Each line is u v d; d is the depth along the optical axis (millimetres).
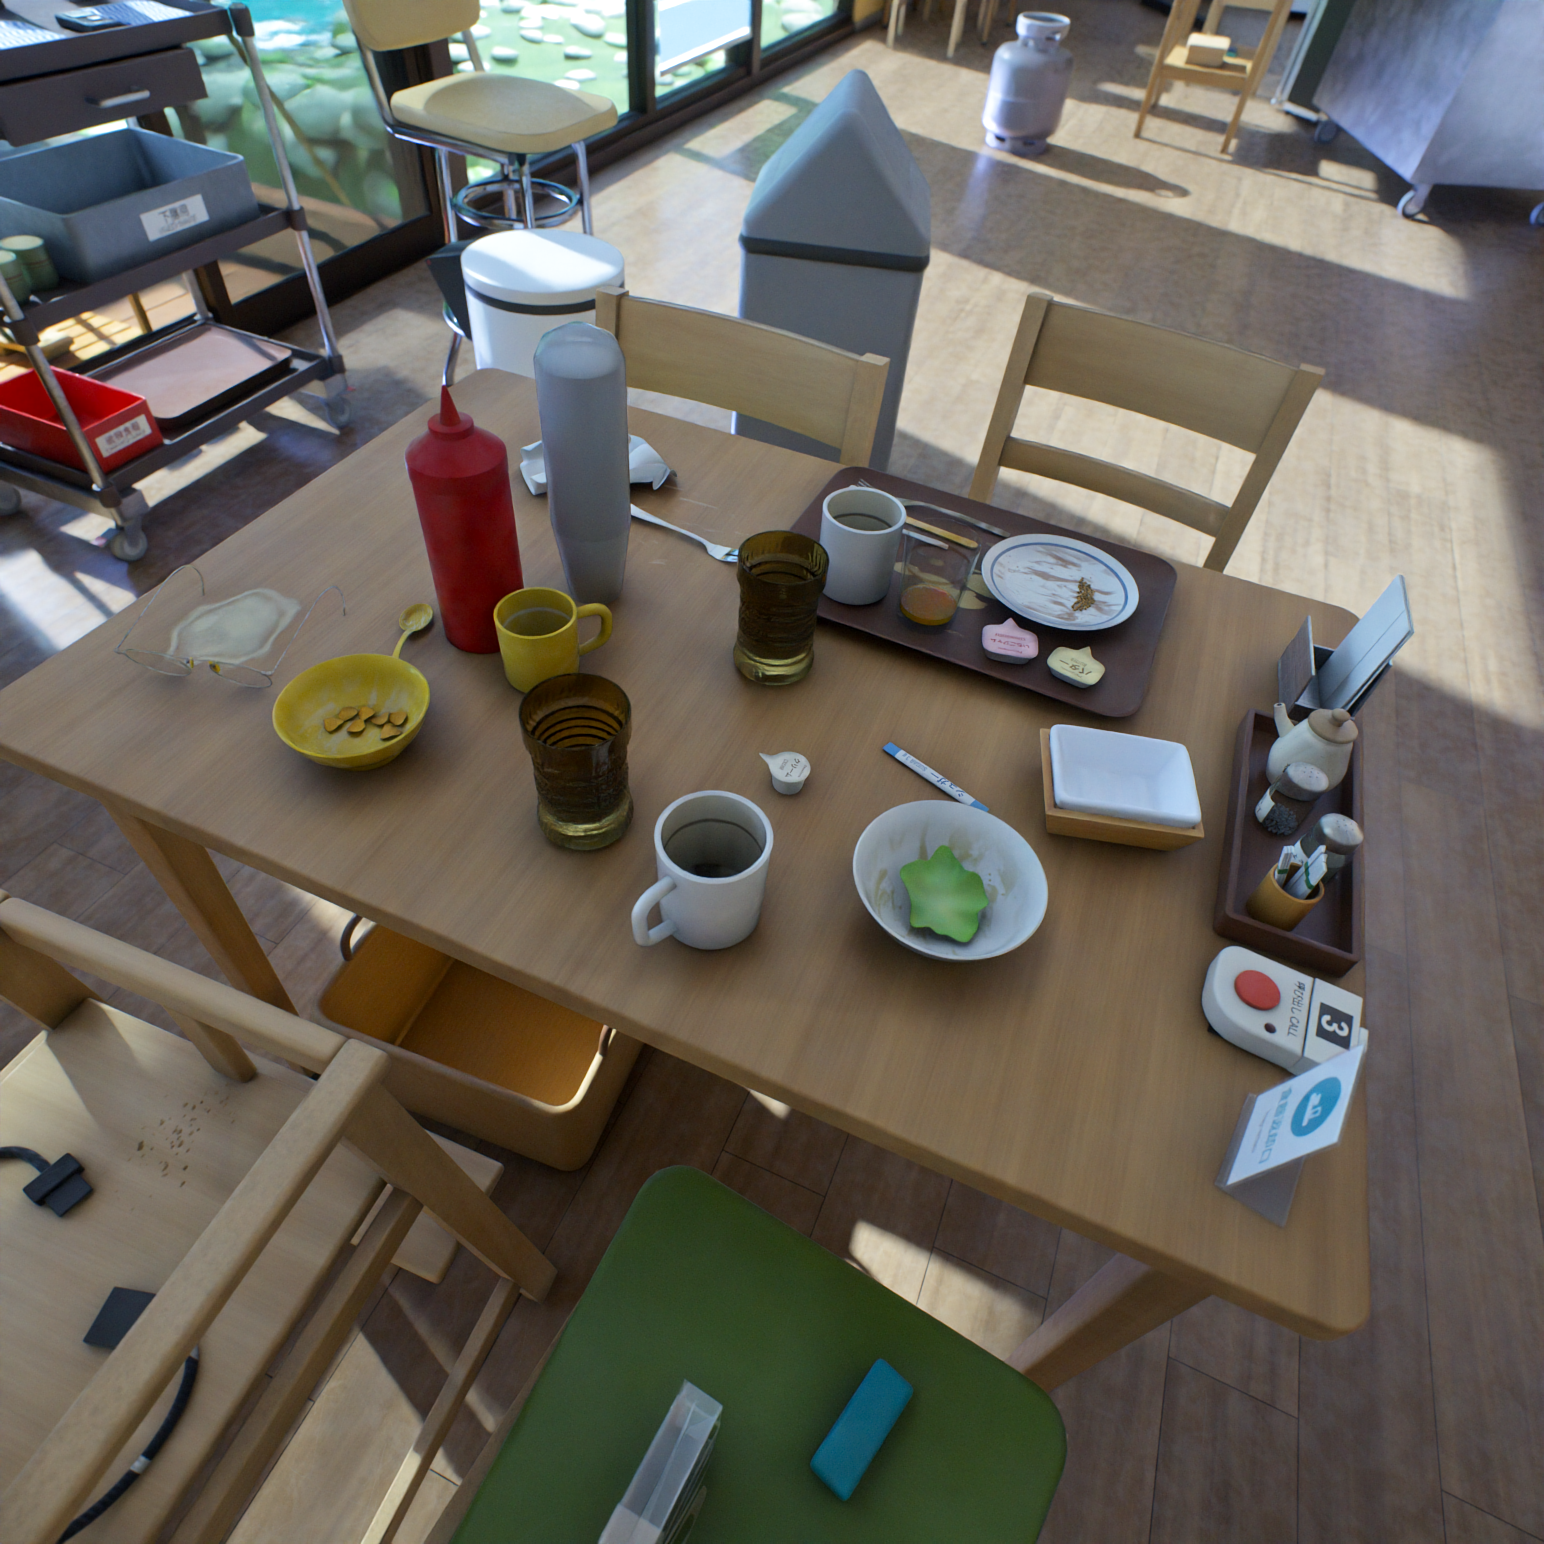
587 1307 778
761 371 1248
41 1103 784
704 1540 686
